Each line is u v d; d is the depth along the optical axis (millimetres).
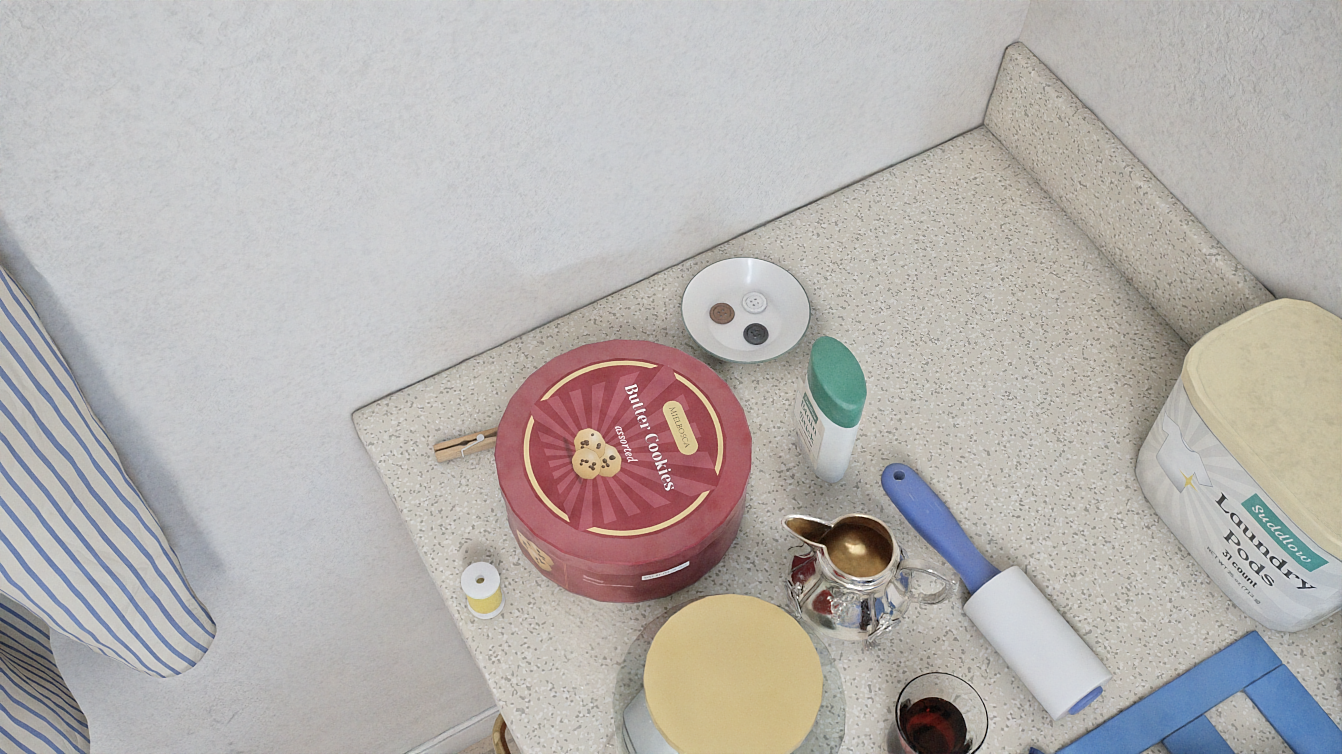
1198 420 934
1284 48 919
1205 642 983
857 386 955
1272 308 958
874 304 1143
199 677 1316
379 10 790
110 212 804
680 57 963
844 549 995
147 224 827
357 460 1158
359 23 790
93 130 752
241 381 993
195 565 1155
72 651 1161
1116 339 1125
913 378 1104
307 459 1117
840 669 972
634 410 998
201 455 1038
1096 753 935
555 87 920
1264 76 946
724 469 972
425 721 1721
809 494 1047
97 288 847
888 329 1130
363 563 1308
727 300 1136
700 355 1116
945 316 1137
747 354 1099
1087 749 936
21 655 984
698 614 824
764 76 1032
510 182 974
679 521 950
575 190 1021
